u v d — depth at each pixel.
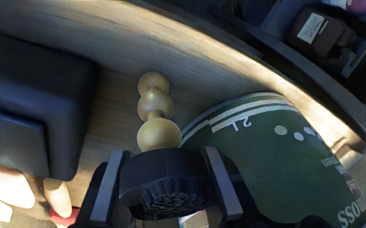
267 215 0.067
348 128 0.226
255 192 0.077
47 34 0.077
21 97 0.052
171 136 0.067
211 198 0.054
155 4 0.641
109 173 0.060
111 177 0.058
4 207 0.224
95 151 0.148
